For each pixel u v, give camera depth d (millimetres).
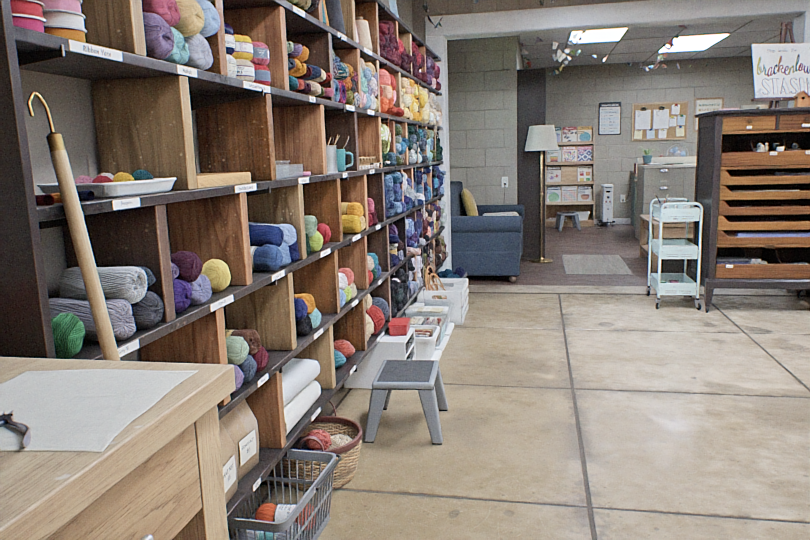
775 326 4259
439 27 5342
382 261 3506
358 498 2288
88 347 1244
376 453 2629
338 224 2636
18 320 1052
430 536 2048
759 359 3621
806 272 4507
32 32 1026
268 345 2148
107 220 1395
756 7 4881
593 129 9940
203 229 1793
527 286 5754
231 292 1716
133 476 728
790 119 4362
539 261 6905
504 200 7167
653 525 2069
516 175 7095
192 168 1511
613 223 9907
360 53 3035
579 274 6216
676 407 2994
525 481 2369
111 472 657
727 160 4480
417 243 4369
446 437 2756
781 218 4899
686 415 2902
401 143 3814
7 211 1021
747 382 3279
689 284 4750
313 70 2324
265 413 2036
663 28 7032
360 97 2936
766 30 7355
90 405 781
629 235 8856
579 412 2973
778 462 2450
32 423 733
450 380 3443
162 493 784
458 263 5961
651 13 5024
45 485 591
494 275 5925
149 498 758
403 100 3885
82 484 615
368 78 3060
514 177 7103
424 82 4595
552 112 10103
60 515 587
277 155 2468
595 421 2869
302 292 2631
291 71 2209
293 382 2203
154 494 768
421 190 4474
